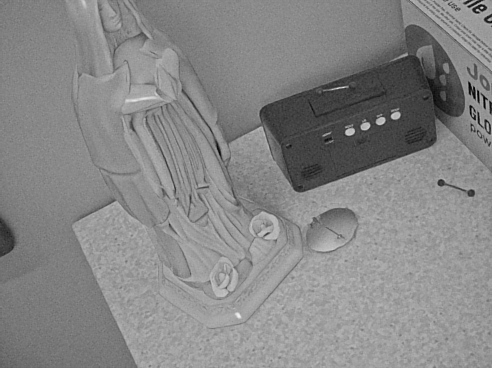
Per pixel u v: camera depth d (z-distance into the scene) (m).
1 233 0.747
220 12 0.720
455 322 0.634
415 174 0.723
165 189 0.578
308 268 0.691
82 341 0.928
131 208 0.582
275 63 0.784
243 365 0.652
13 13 0.638
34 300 0.854
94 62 0.501
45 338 0.899
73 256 0.836
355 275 0.678
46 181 0.760
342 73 0.828
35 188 0.760
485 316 0.631
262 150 0.775
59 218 0.796
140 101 0.514
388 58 0.841
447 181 0.712
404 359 0.626
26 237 0.794
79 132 0.741
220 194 0.617
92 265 0.740
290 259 0.688
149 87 0.516
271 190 0.746
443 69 0.690
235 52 0.756
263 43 0.762
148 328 0.689
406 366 0.622
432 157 0.730
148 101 0.514
